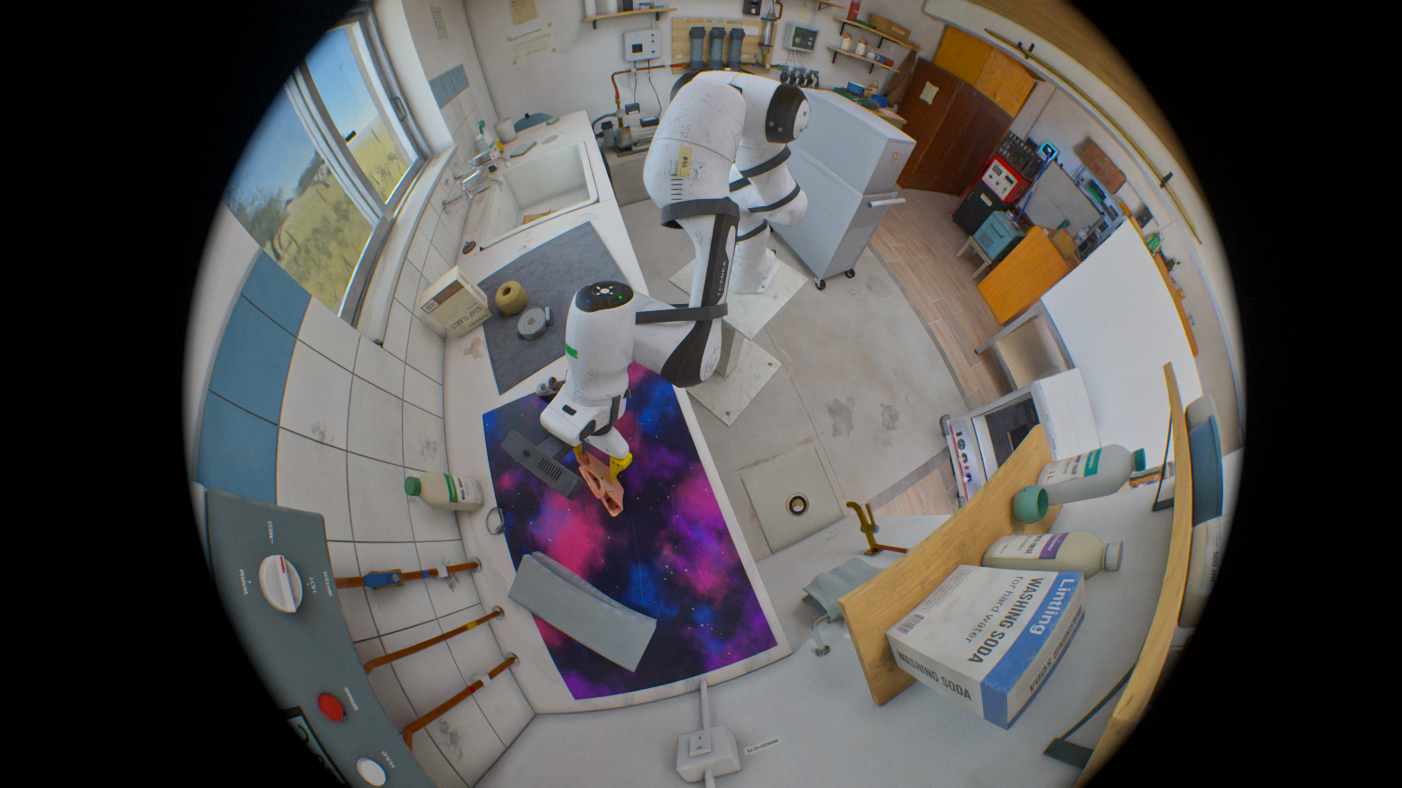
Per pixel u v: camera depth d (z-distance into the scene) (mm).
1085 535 146
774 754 211
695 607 488
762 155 455
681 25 976
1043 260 1272
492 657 371
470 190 659
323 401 202
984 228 1734
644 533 529
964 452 1317
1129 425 568
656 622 473
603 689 408
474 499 482
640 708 393
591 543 515
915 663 206
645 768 215
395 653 152
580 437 356
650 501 550
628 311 325
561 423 350
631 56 1092
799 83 1560
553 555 499
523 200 1104
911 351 1747
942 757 93
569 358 340
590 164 915
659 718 352
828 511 1397
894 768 114
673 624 474
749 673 447
